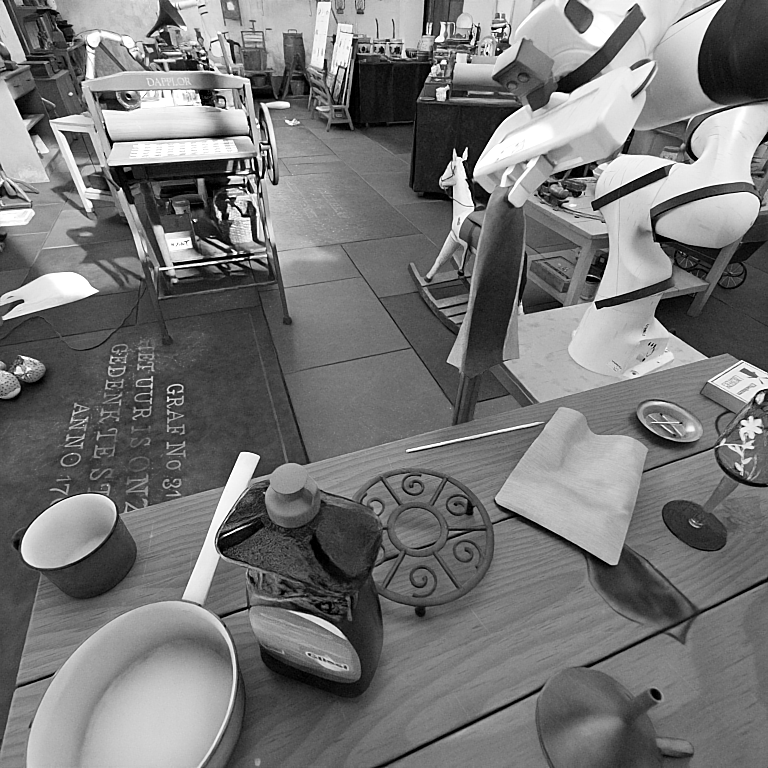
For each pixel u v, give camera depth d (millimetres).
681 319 2505
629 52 428
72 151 4994
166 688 393
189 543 503
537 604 460
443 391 1991
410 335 2320
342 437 1759
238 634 432
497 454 614
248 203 2987
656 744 359
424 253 3108
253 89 8326
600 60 422
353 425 1811
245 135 2000
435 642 430
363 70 5874
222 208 2974
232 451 1690
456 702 393
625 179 746
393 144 5598
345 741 370
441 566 461
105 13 7037
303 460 1664
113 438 1727
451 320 2314
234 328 2333
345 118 6071
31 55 5225
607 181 773
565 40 428
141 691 391
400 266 2942
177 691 392
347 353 2187
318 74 5847
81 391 1930
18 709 382
